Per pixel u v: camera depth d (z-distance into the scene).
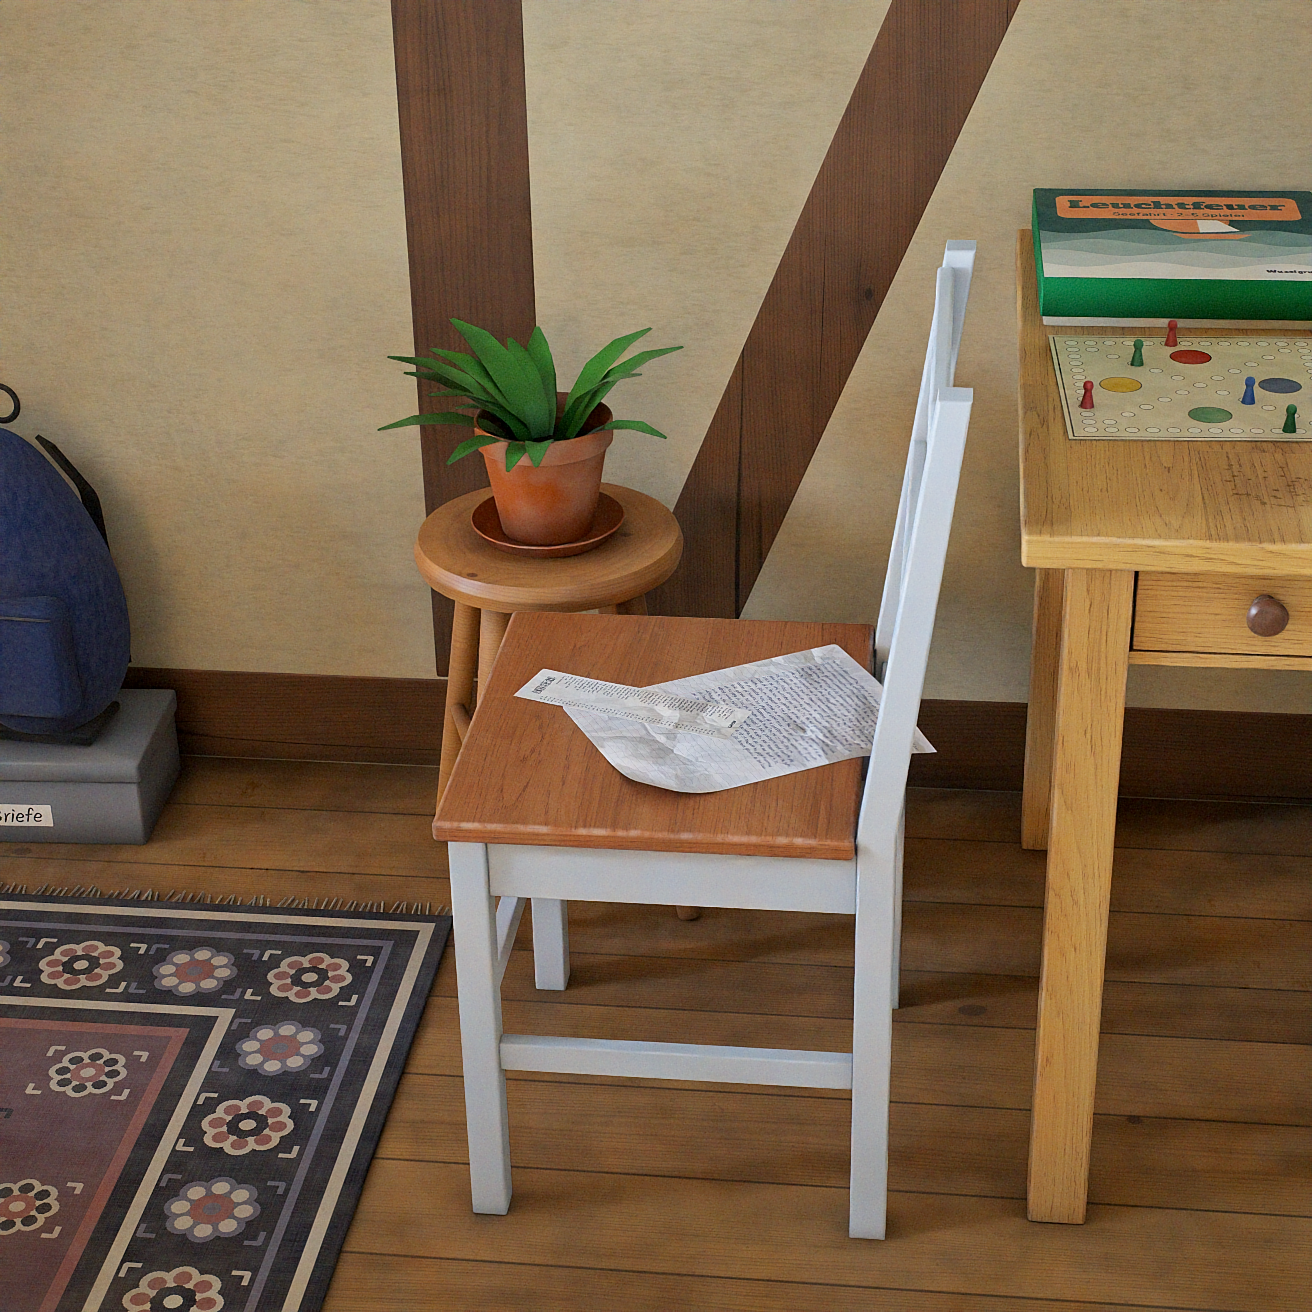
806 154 2.767
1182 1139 2.504
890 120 2.737
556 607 2.633
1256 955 2.787
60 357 2.993
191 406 3.002
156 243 2.910
